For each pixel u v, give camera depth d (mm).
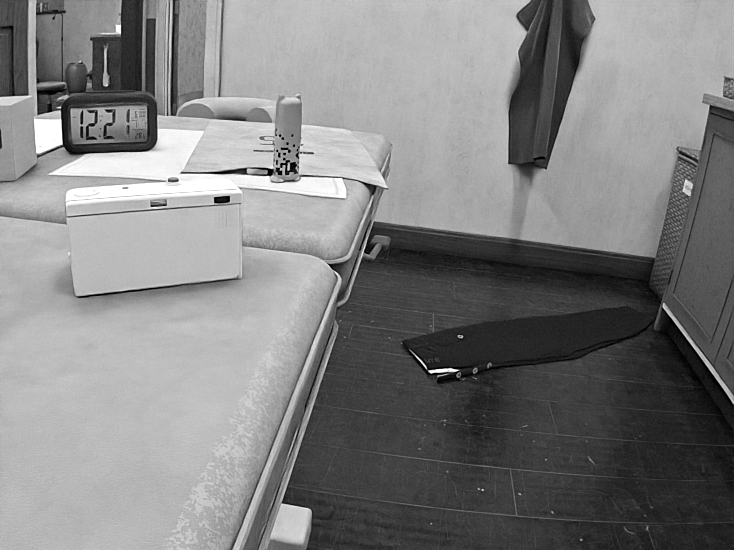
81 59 7670
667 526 1101
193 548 196
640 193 2350
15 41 2313
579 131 2291
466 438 1379
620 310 2121
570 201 2406
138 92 752
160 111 4212
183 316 350
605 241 2451
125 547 185
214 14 2275
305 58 2321
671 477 1255
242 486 238
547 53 2086
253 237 511
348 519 1106
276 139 639
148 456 232
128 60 3939
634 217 2393
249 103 1317
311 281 424
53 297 354
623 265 2467
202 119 1057
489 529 1102
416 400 1515
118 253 359
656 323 1999
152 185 379
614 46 2140
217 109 1281
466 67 2256
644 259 2448
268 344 331
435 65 2269
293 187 644
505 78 2252
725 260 1540
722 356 1488
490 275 2375
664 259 2272
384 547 1045
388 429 1391
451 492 1200
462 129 2354
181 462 231
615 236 2436
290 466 322
